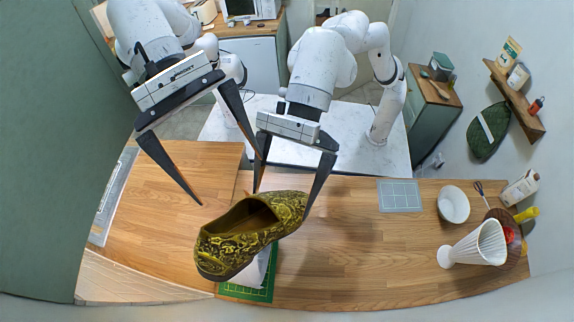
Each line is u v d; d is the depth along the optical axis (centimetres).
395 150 98.1
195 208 74.1
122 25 18.6
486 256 42.7
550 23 36.2
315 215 71.3
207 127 111.4
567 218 35.5
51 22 11.1
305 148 101.0
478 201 68.3
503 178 75.0
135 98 17.6
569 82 34.4
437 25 127.4
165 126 221.8
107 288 25.8
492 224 42.1
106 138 22.7
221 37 159.8
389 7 164.6
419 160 163.9
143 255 63.9
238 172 81.7
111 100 22.9
